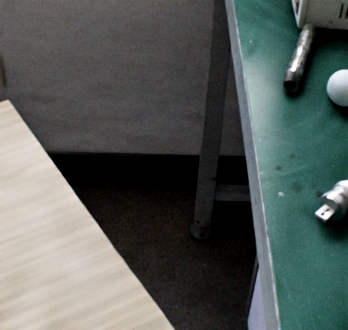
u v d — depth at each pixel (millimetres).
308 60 889
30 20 1512
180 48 1566
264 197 702
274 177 724
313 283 623
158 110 1686
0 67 1585
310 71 870
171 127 1722
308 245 656
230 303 1583
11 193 829
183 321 1542
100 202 1804
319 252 650
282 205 694
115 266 754
